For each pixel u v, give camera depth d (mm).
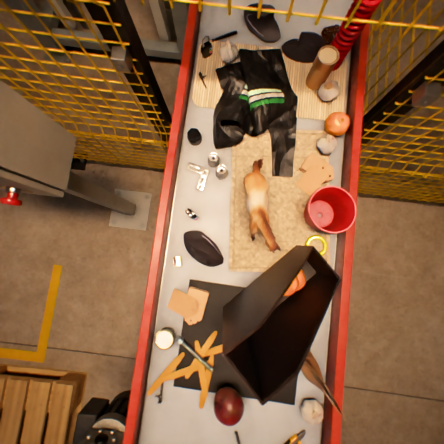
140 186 1688
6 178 527
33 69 1774
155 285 668
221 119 708
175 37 1771
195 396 681
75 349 1582
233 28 792
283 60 774
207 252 656
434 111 1743
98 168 1701
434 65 551
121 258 1640
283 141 740
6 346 1584
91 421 779
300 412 677
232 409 595
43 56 1784
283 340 508
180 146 758
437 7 1823
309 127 759
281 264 643
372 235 1656
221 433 672
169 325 700
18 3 1401
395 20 1813
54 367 1571
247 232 723
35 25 1534
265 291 538
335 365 649
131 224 1654
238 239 721
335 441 629
